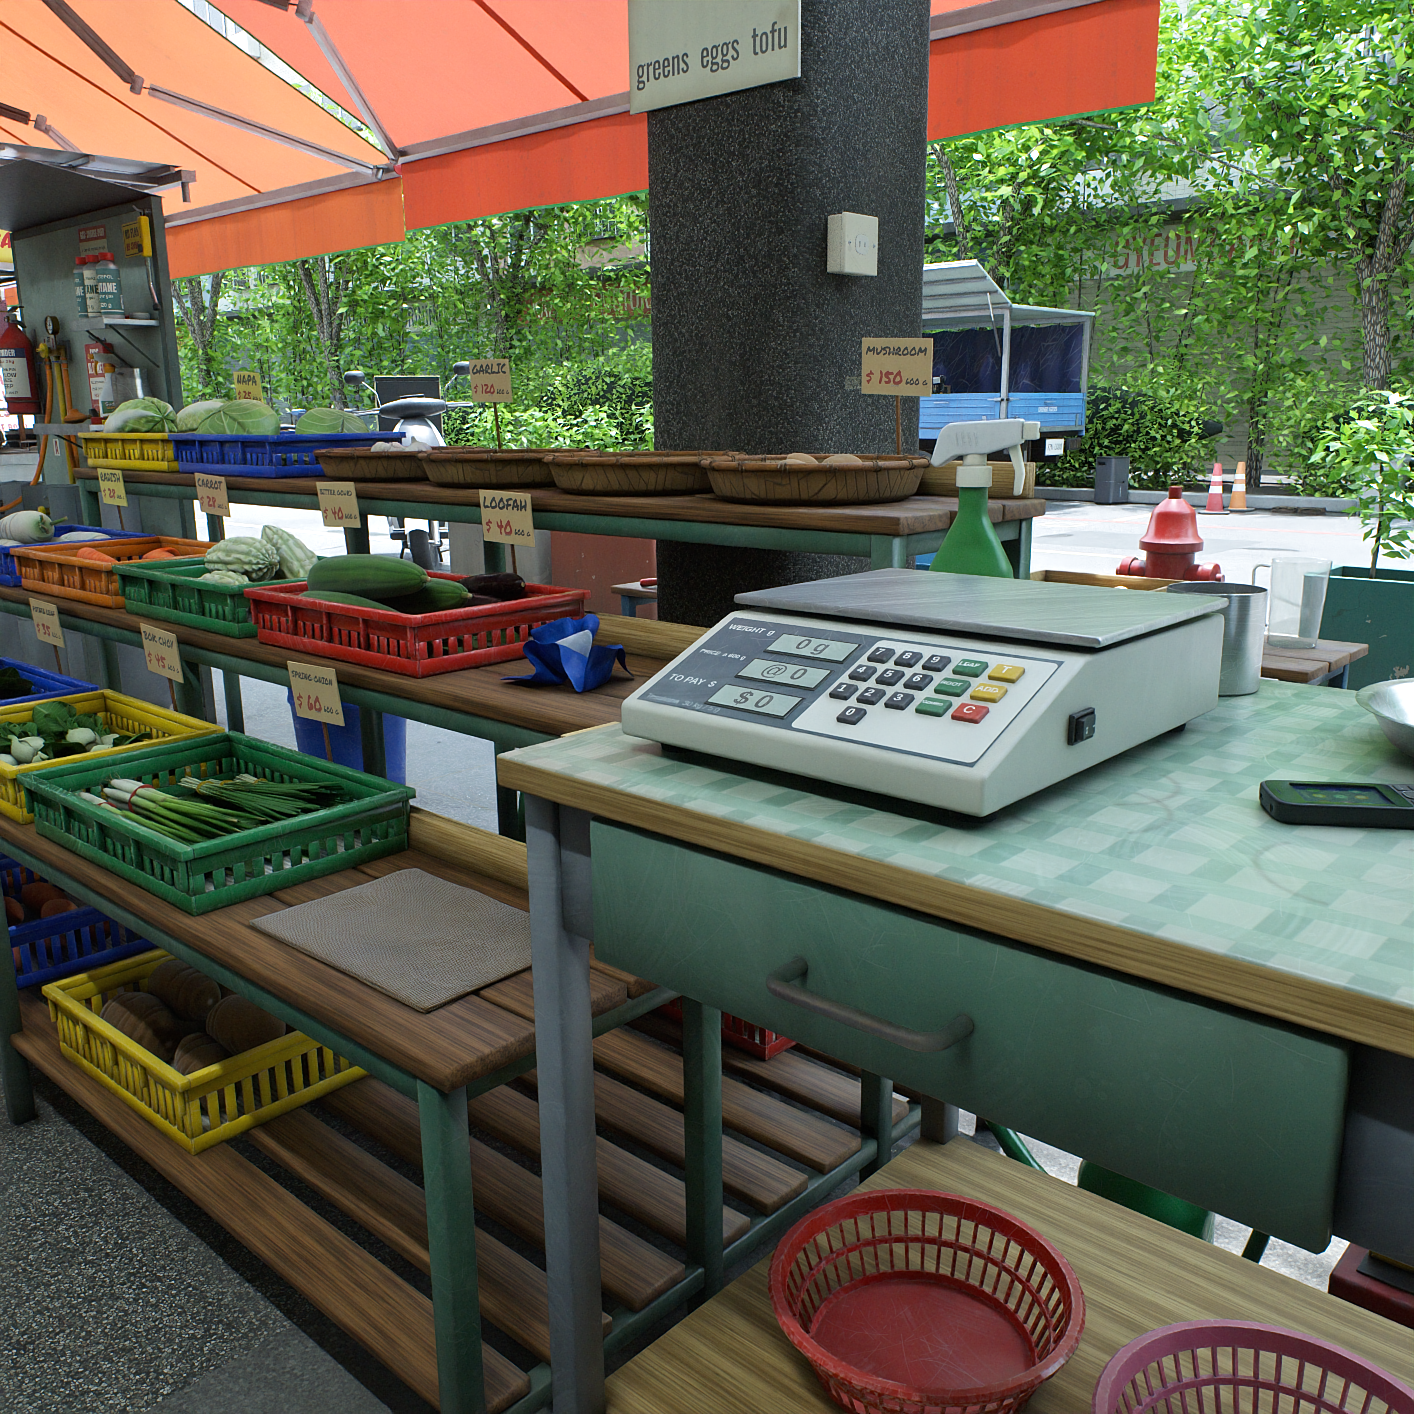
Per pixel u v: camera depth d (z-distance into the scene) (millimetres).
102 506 3966
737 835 749
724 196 1910
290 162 6142
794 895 731
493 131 5183
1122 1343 1104
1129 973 594
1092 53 3548
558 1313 999
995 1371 1068
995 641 831
